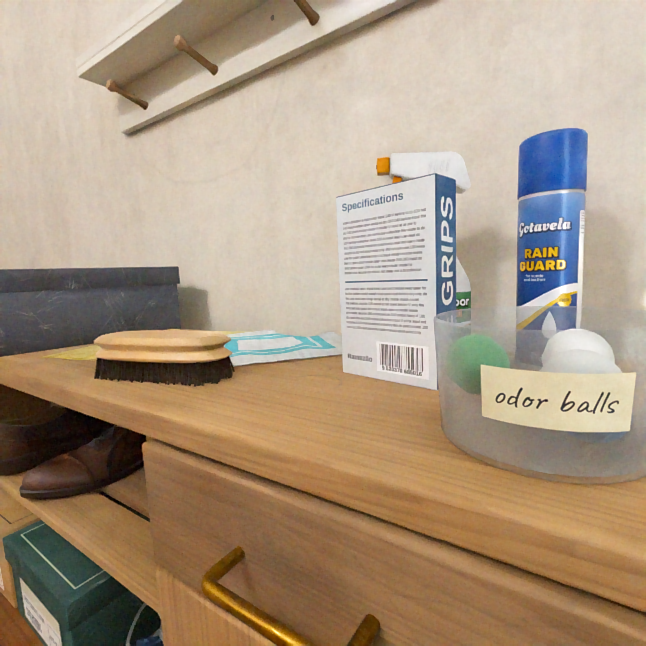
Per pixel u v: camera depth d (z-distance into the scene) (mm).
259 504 232
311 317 658
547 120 433
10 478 612
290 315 684
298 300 669
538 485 172
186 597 294
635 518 147
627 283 411
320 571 210
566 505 157
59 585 465
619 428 162
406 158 405
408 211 311
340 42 563
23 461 631
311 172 620
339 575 203
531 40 432
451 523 168
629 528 142
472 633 164
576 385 160
